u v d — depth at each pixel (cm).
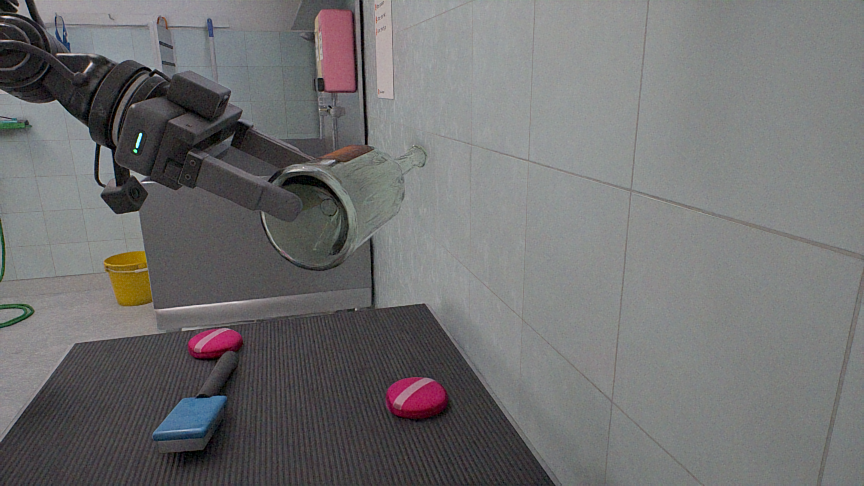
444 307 105.4
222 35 324.3
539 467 59.2
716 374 39.0
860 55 27.8
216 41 324.2
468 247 88.8
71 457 61.2
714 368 39.1
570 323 58.7
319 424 67.0
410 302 134.2
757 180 34.3
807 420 32.4
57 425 67.0
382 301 173.6
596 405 55.0
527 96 64.0
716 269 38.2
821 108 30.0
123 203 46.9
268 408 70.3
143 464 60.0
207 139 44.8
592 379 55.3
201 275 170.4
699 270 39.8
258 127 343.0
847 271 29.3
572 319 58.2
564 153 56.9
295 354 84.5
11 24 39.0
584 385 56.9
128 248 340.3
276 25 331.2
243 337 90.3
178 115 40.3
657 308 44.6
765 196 33.9
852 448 29.9
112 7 306.0
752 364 35.9
